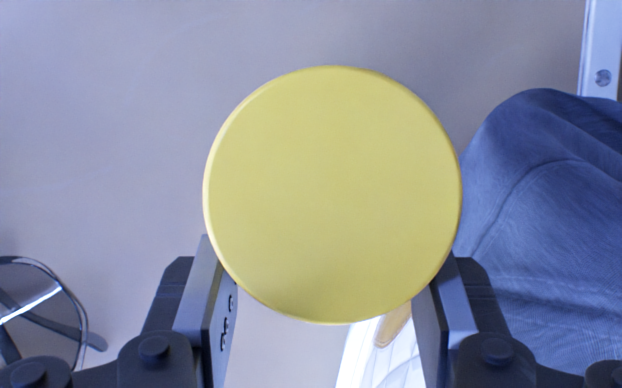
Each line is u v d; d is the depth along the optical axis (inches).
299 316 5.18
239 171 5.13
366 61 12.13
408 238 5.20
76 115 11.94
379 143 5.17
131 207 12.02
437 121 5.19
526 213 7.10
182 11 11.97
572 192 6.73
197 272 5.57
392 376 9.14
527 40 12.24
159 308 5.42
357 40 12.11
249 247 5.15
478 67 12.22
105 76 11.94
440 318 5.01
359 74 5.15
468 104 12.23
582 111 11.77
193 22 11.98
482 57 12.22
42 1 11.87
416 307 6.13
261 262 5.16
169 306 5.44
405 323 9.45
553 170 7.24
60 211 11.97
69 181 11.96
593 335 5.96
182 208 12.06
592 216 6.37
